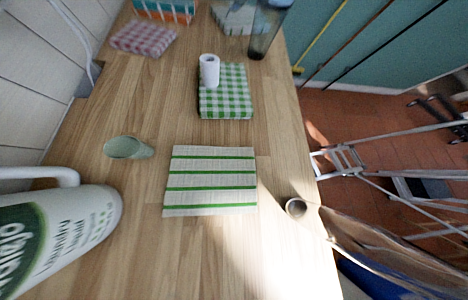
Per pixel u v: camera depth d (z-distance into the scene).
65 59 0.270
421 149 1.580
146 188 0.248
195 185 0.244
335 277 0.242
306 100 1.588
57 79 0.258
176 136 0.291
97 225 0.177
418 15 0.900
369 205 1.233
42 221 0.127
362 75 1.487
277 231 0.254
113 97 0.302
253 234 0.247
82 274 0.196
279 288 0.224
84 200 0.174
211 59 0.259
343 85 1.654
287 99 0.378
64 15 0.181
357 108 1.668
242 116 0.316
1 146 0.193
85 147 0.257
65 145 0.253
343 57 1.243
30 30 0.219
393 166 1.431
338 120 1.550
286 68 0.424
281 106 0.365
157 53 0.354
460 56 1.235
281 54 0.445
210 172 0.255
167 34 0.369
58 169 0.169
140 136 0.280
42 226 0.125
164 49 0.370
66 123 0.267
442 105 1.795
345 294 0.738
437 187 1.117
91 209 0.174
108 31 0.367
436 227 1.253
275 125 0.340
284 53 0.449
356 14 0.894
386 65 1.342
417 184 1.137
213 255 0.227
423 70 1.413
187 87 0.342
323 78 1.536
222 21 0.426
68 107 0.276
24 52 0.213
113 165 0.253
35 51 0.225
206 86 0.313
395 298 0.713
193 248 0.226
